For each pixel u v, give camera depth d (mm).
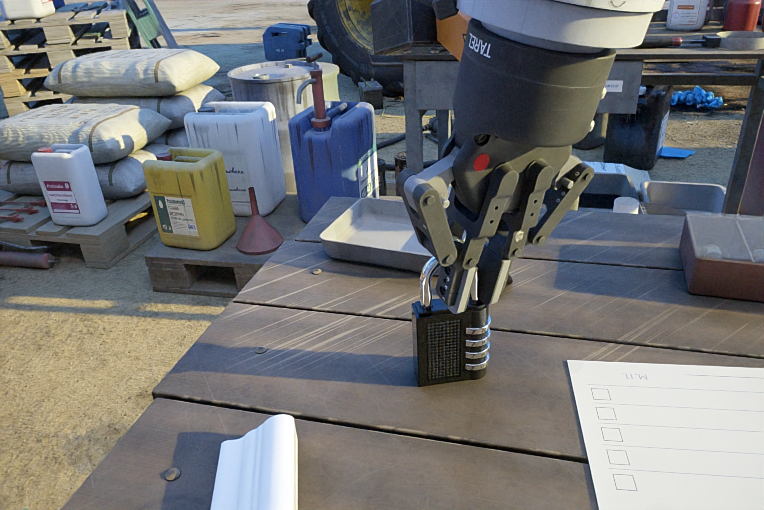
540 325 474
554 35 253
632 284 522
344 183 2029
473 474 347
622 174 2464
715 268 485
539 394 404
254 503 317
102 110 2525
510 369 428
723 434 364
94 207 2223
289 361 448
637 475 339
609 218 642
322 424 388
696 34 1535
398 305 510
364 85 4096
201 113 2117
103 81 2683
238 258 1953
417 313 392
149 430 391
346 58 4431
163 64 2635
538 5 248
